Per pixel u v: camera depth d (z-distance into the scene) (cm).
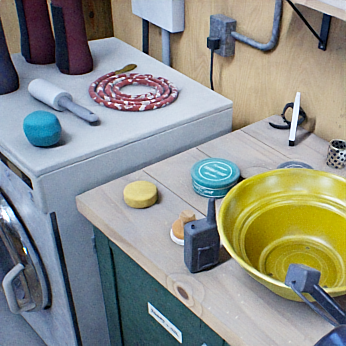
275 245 90.6
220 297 79.6
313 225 93.9
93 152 103.8
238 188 84.8
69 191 103.3
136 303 102.1
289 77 131.6
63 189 101.8
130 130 112.4
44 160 97.3
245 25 134.7
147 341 106.5
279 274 85.1
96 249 103.4
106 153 106.7
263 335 74.7
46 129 97.5
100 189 97.8
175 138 122.2
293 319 78.3
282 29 126.8
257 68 138.1
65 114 113.5
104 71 136.6
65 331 127.3
